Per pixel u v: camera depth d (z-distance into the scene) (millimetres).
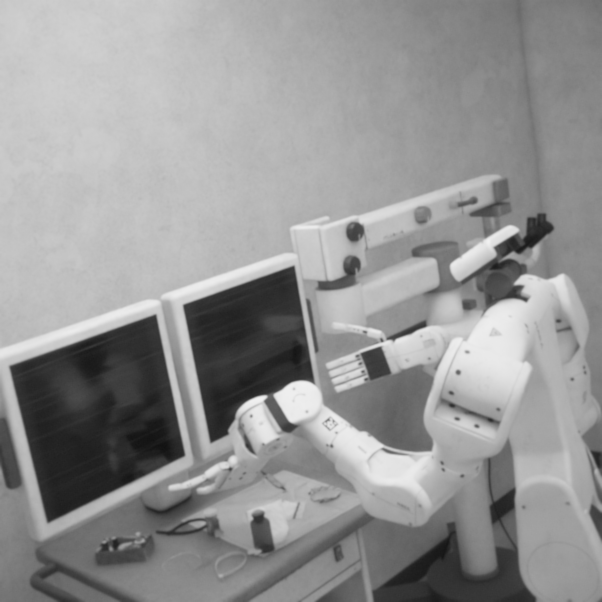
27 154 2273
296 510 2043
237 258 2746
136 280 2505
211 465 2388
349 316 2406
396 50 3201
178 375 2056
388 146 3191
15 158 2252
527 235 2784
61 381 1817
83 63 2370
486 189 2821
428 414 1547
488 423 1547
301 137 2906
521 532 1716
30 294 2293
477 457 1541
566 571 1701
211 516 1987
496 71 3611
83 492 1860
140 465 1952
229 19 2691
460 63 3452
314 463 3001
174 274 2591
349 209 3069
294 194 2895
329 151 2994
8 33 2228
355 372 2272
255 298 2155
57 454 1817
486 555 2877
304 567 2016
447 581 2919
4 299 2247
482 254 1657
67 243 2358
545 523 1693
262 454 1803
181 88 2583
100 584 1895
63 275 2354
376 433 3204
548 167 3804
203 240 2656
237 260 2746
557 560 1703
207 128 2651
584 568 1686
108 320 1890
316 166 2956
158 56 2527
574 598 1709
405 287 2560
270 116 2814
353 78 3058
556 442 1701
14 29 2238
